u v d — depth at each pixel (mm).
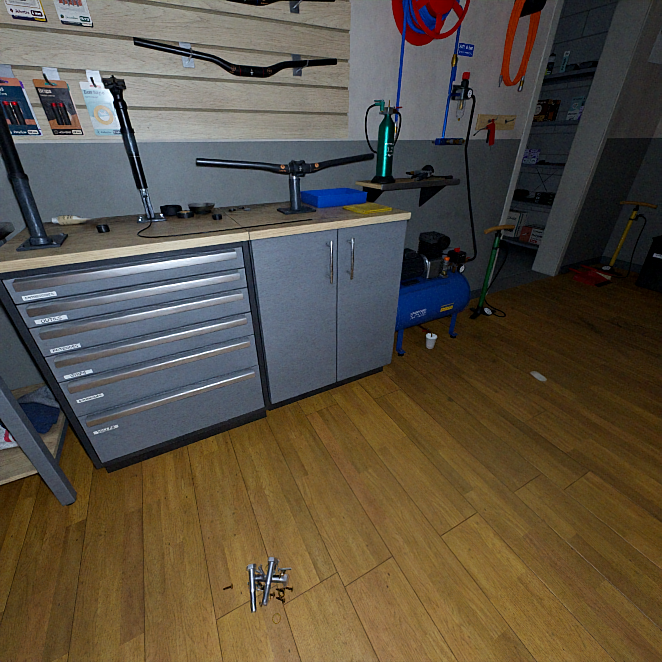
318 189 1668
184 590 952
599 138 2546
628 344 2069
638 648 836
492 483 1240
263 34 1271
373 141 1691
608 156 2685
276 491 1219
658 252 2692
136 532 1095
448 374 1819
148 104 1206
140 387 1152
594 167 2643
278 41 1303
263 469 1301
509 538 1069
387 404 1616
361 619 891
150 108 1223
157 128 1249
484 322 2333
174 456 1359
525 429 1470
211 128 1328
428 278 1907
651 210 2977
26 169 1146
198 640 856
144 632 872
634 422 1501
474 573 984
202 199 1443
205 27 1184
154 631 873
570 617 891
